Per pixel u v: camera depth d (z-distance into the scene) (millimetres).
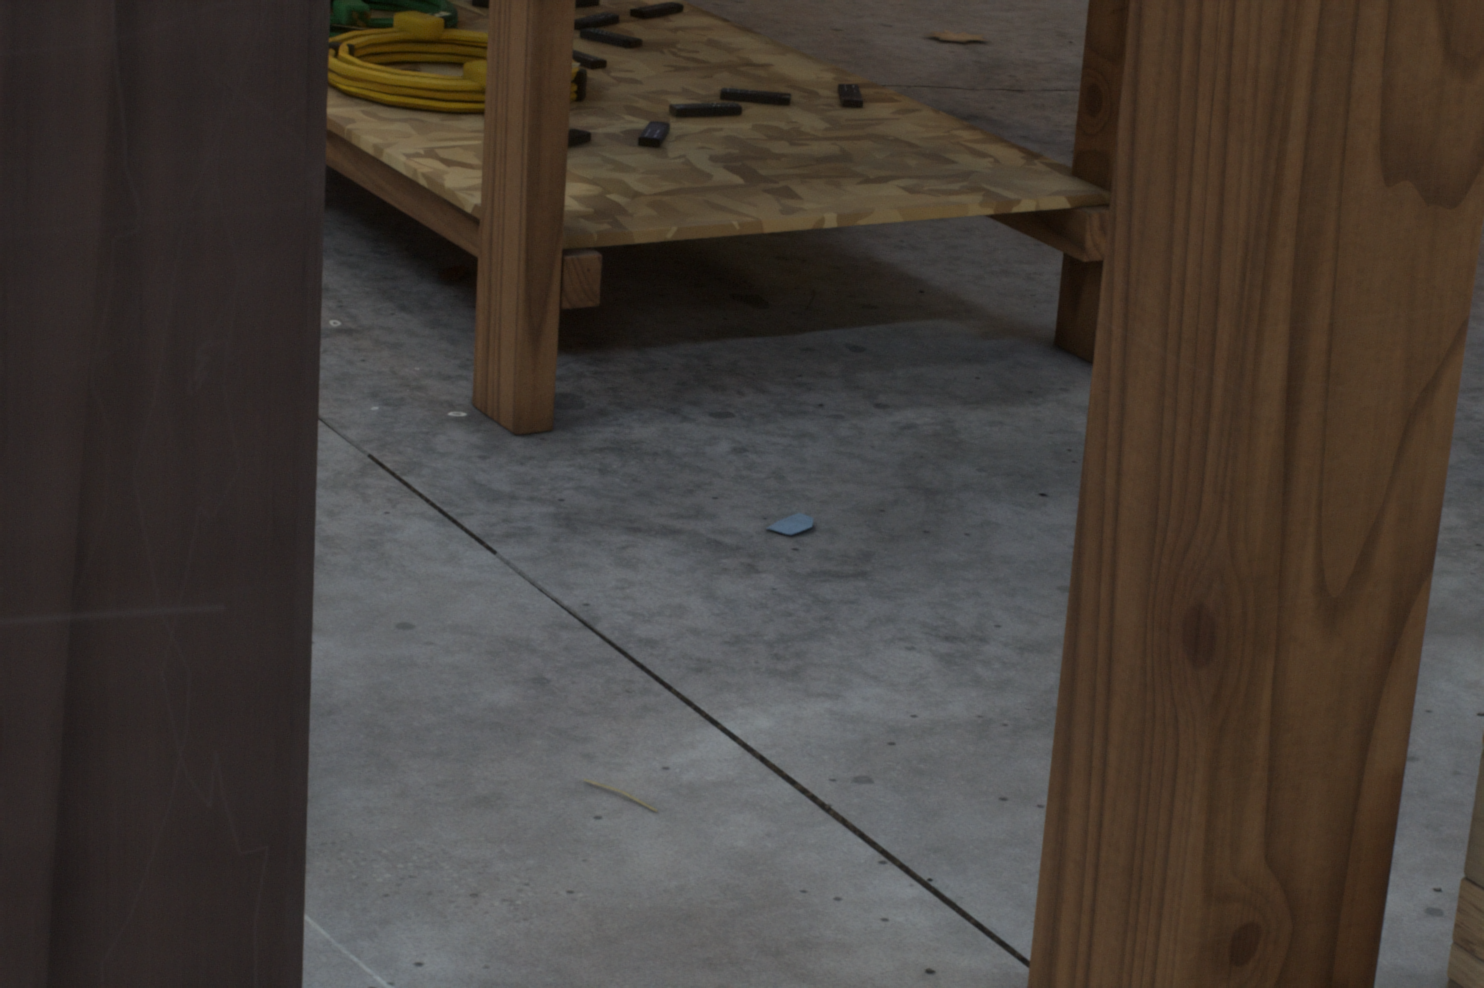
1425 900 2264
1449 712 2572
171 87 255
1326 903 1916
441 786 2329
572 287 3005
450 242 3599
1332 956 1932
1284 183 1736
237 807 277
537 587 2693
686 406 3137
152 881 276
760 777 2378
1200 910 1870
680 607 2668
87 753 269
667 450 3017
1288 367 1776
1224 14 1757
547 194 2963
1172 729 1863
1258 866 1881
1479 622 2753
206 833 277
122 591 266
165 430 264
